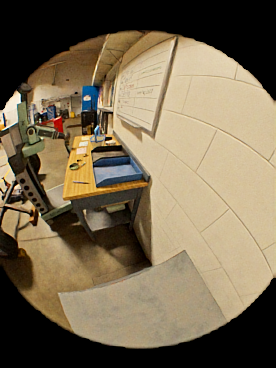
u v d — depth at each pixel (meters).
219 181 0.321
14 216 1.005
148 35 0.263
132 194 0.850
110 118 1.657
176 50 0.230
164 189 0.643
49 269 0.769
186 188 0.479
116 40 0.370
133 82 0.659
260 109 0.121
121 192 0.778
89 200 0.695
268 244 0.150
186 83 0.306
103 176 0.745
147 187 0.843
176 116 0.428
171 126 0.477
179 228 0.566
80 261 0.978
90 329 0.113
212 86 0.221
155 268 0.317
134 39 0.367
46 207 1.045
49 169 2.012
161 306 0.215
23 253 0.707
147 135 0.698
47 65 2.452
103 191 0.660
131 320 0.169
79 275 0.855
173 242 0.635
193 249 0.476
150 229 0.929
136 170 0.836
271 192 0.156
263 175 0.176
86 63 4.537
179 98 0.374
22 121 0.513
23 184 0.666
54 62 2.617
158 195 0.717
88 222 1.065
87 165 0.818
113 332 0.124
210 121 0.292
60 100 6.092
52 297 0.533
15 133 0.522
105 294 0.225
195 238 0.460
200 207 0.418
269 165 0.153
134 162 0.848
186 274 0.305
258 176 0.191
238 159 0.242
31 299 0.354
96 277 0.838
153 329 0.146
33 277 0.592
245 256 0.223
